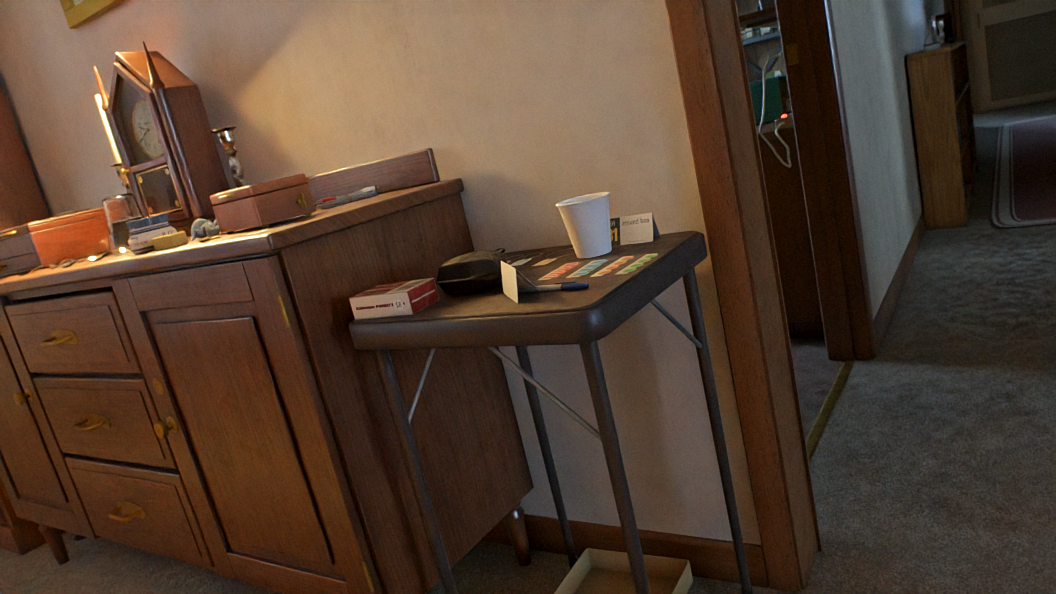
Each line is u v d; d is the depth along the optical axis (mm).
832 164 2137
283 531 1304
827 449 1791
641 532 1482
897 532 1427
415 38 1412
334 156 1628
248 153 1783
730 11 1196
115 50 1947
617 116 1240
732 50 1191
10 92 2322
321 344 1141
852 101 2292
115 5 1887
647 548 1480
